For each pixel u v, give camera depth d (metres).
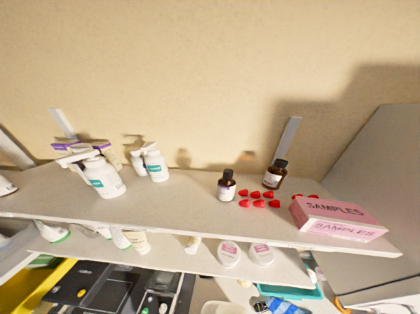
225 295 0.555
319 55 0.223
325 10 0.193
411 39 0.202
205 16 0.209
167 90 0.280
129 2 0.208
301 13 0.197
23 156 0.394
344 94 0.253
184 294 0.551
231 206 0.254
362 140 0.281
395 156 0.225
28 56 0.268
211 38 0.224
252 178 0.356
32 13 0.227
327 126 0.292
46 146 0.415
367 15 0.192
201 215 0.231
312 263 0.680
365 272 0.251
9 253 0.438
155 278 0.548
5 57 0.273
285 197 0.284
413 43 0.204
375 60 0.220
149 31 0.226
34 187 0.292
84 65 0.267
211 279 0.605
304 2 0.190
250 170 0.391
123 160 0.418
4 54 0.270
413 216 0.198
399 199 0.215
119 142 0.377
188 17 0.211
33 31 0.242
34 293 0.493
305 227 0.199
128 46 0.242
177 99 0.289
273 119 0.295
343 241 0.193
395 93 0.244
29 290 0.550
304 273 0.345
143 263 0.356
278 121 0.296
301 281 0.329
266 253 0.353
